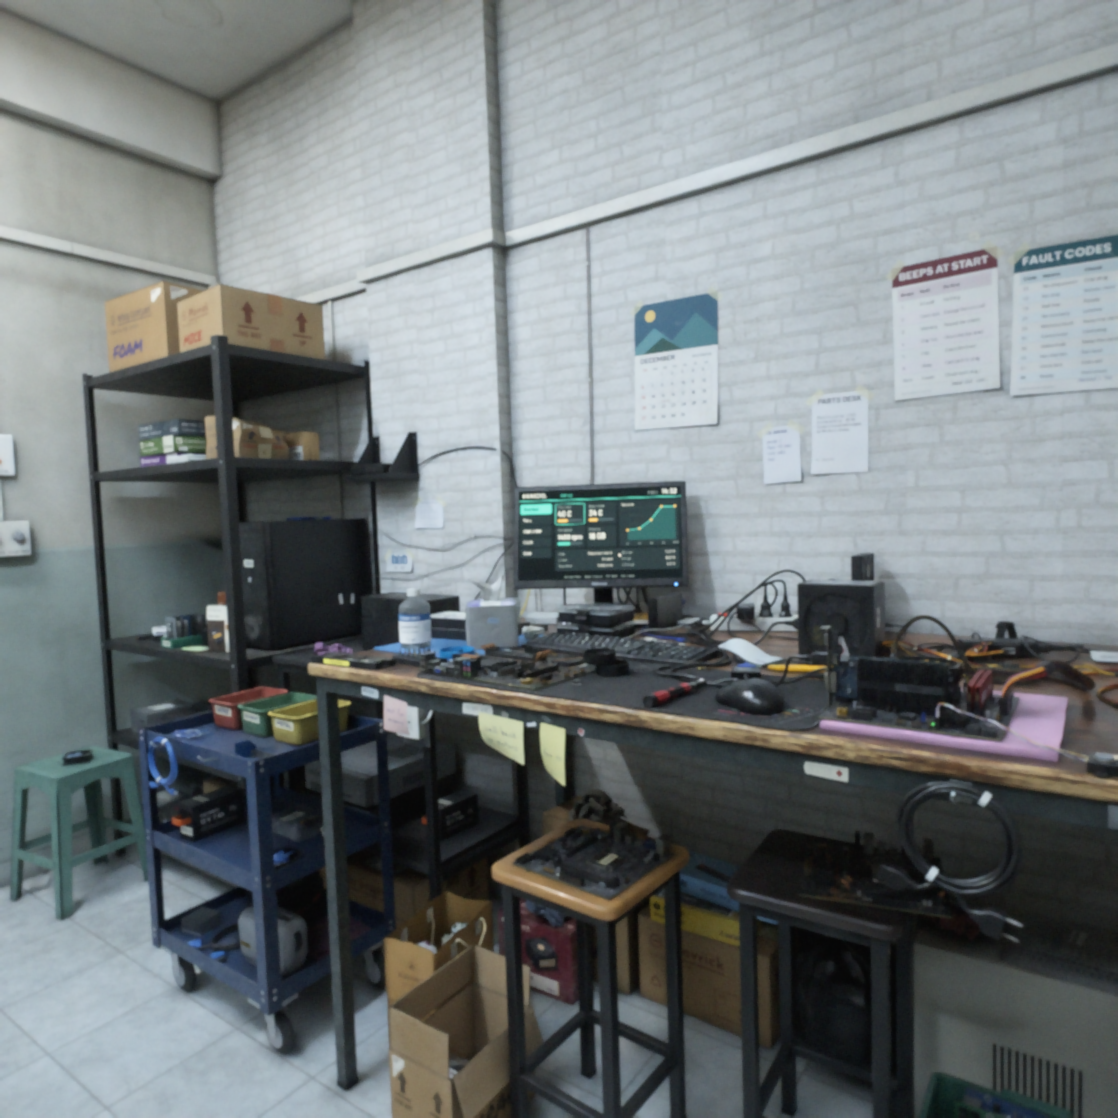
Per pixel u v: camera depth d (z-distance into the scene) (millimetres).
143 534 3047
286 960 1820
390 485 2661
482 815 2393
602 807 2129
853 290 1785
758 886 1332
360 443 2828
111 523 2949
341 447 2892
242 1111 1616
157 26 2703
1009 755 900
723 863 1952
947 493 1698
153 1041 1843
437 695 1417
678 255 2036
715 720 1088
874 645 1392
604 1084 1354
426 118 2449
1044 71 1525
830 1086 1630
